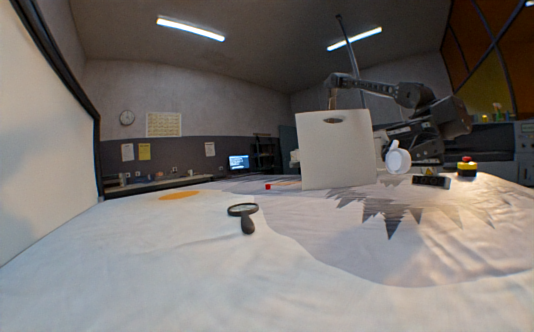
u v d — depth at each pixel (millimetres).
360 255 153
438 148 154
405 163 174
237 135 3575
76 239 163
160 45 1733
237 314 94
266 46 2433
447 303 51
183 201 550
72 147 330
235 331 77
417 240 144
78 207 341
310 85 4359
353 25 1768
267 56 2774
